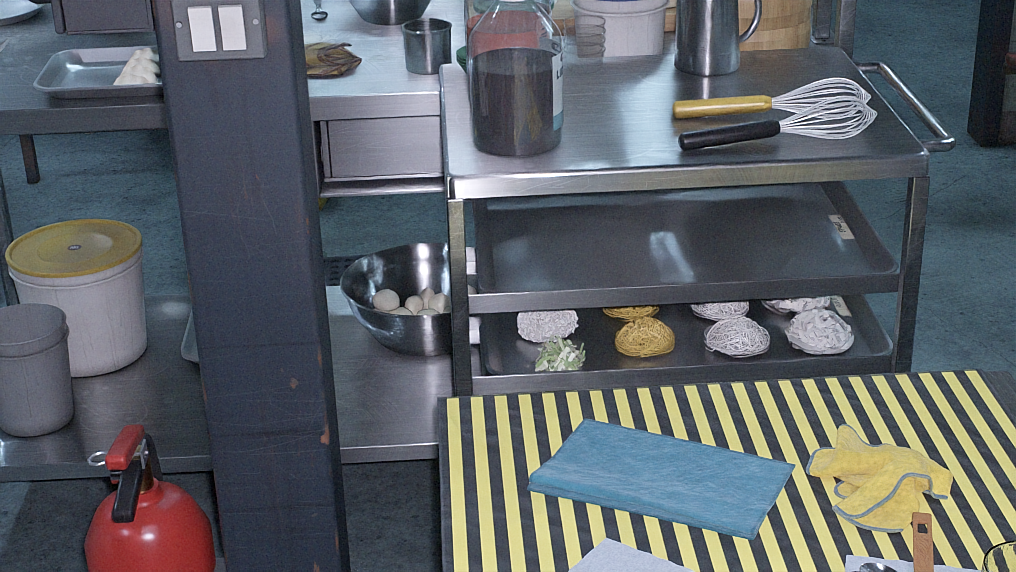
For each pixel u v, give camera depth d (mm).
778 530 1533
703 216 2225
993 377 1798
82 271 2738
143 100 2310
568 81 2181
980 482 1600
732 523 1529
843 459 1595
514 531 1544
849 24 2330
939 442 1672
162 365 2881
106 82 2389
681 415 1737
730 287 1981
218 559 1964
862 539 1516
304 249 1693
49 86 2357
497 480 1627
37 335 2722
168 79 1600
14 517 2832
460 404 1772
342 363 2870
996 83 4293
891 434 1689
